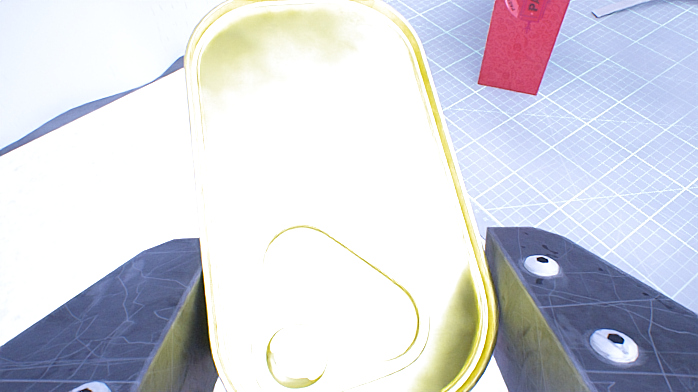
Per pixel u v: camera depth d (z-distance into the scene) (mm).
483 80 460
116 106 480
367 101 106
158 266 85
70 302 76
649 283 325
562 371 63
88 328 69
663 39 496
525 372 77
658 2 540
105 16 433
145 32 473
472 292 93
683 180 378
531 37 405
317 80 106
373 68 109
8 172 429
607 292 74
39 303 344
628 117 427
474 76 475
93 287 80
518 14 393
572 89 454
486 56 437
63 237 380
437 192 100
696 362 60
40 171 428
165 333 68
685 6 532
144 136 450
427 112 108
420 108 107
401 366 84
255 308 84
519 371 80
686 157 393
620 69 469
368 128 103
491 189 383
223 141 97
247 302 86
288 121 101
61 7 409
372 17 115
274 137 99
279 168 96
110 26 441
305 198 95
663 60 474
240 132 98
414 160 102
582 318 68
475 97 455
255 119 100
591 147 406
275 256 90
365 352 86
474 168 398
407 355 85
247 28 108
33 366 62
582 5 545
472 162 403
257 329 83
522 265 82
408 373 85
